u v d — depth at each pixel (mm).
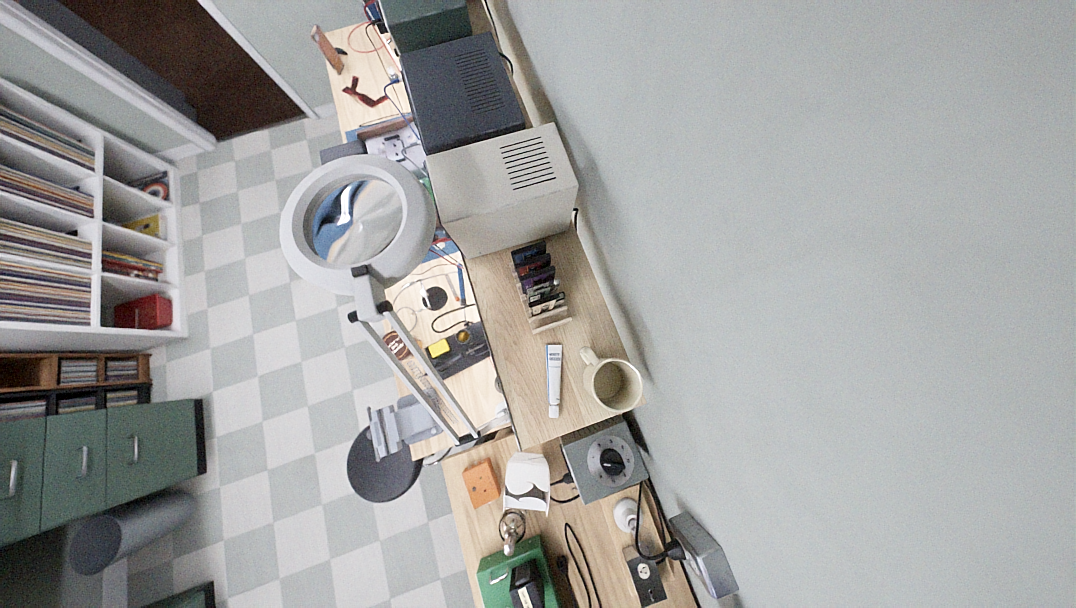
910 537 183
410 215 305
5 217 1392
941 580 174
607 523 742
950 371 140
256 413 1695
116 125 1812
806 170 172
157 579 1510
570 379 494
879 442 183
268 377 1742
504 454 804
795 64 160
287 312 1835
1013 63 99
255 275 1897
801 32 153
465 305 906
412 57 512
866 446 191
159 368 1766
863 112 140
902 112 128
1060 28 90
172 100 2063
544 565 687
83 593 1379
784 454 268
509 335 513
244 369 1756
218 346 1792
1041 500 125
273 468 1625
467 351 857
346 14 1679
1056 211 100
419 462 1069
